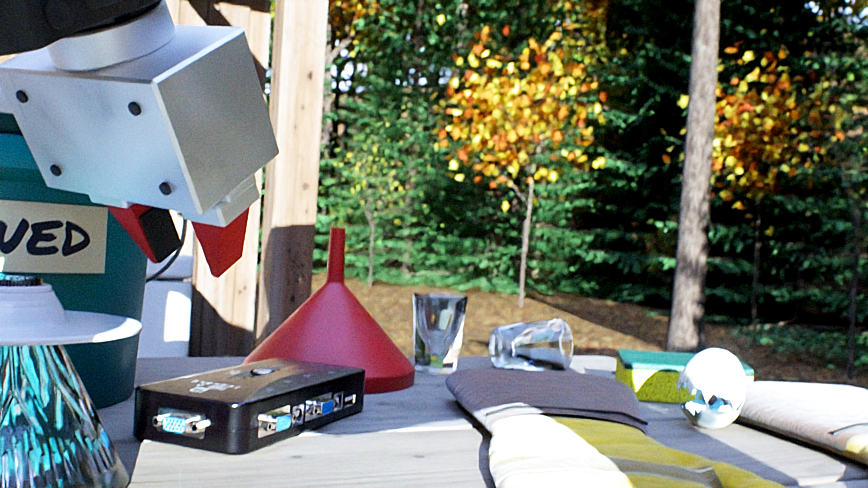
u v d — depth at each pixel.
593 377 0.605
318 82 1.671
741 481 0.384
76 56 0.349
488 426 0.487
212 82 0.357
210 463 0.416
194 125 0.352
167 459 0.418
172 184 0.361
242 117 0.377
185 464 0.411
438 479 0.411
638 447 0.425
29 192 0.472
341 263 0.677
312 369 0.530
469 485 0.404
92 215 0.497
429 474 0.419
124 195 0.385
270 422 0.442
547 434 0.440
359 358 0.632
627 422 0.486
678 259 7.899
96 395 0.516
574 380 0.587
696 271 7.806
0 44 0.309
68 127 0.376
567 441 0.427
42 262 0.477
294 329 0.650
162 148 0.350
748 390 0.603
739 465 0.475
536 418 0.478
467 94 12.353
